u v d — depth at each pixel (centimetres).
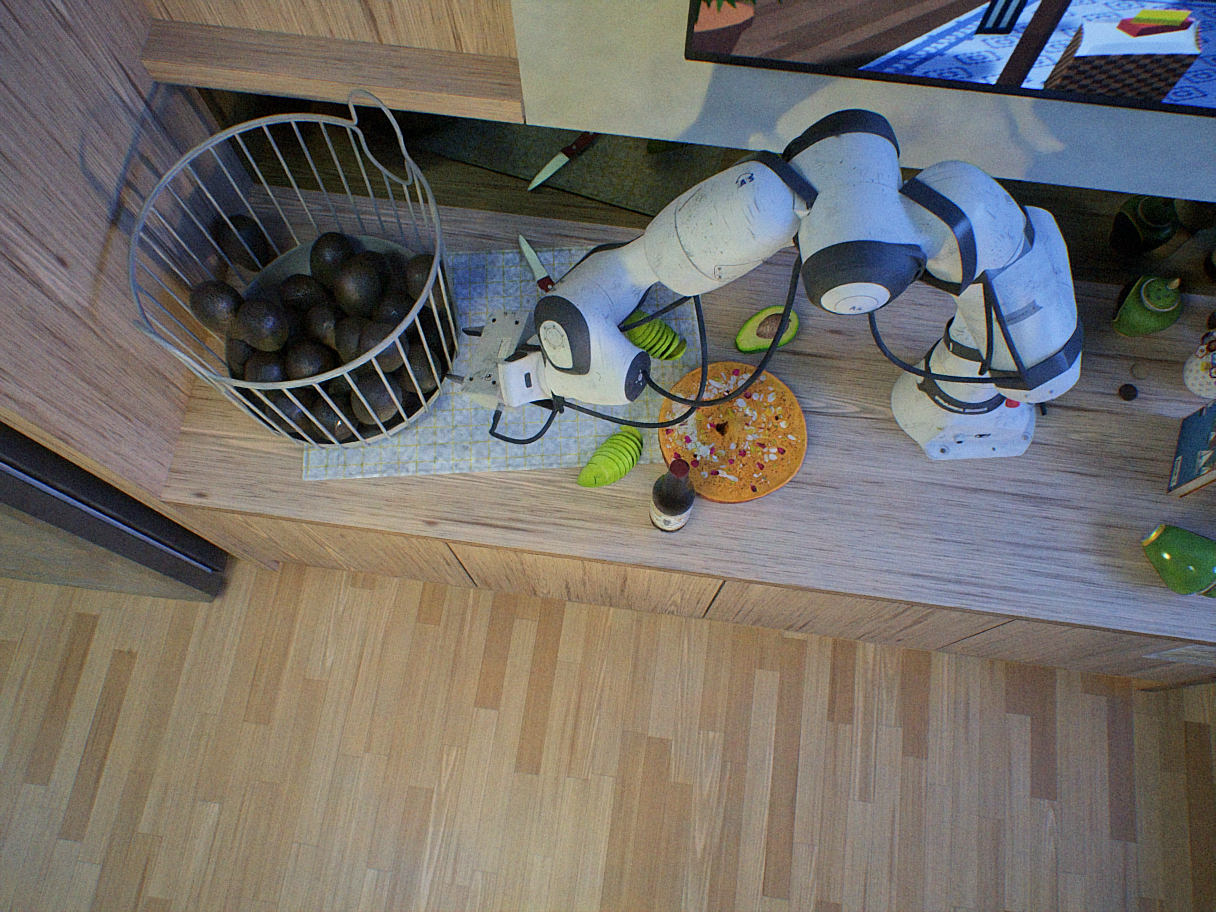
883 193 92.6
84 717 185.4
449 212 158.9
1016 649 164.9
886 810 179.3
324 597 192.6
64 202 112.4
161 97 129.9
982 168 123.4
